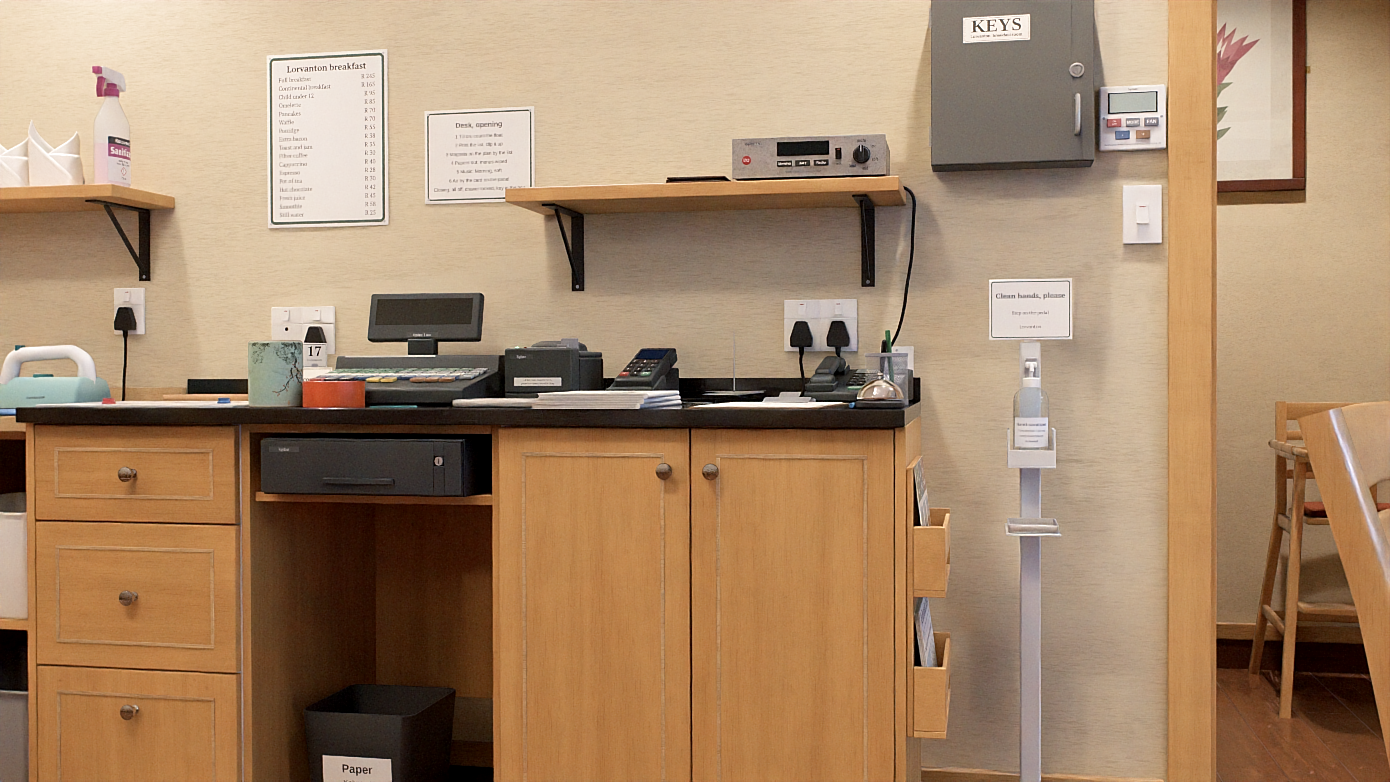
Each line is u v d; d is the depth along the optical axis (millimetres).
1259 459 4438
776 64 2912
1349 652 4375
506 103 3036
